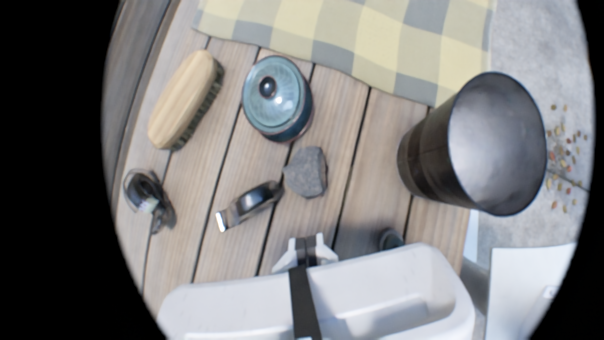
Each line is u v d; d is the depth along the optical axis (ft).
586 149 4.042
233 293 0.428
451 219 1.166
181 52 1.326
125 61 1.433
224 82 1.291
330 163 1.215
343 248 1.143
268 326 0.367
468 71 1.288
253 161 1.215
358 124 1.252
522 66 4.340
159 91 1.283
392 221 1.165
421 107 1.268
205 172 1.203
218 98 1.275
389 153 1.224
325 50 1.306
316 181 1.083
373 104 1.270
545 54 4.397
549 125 4.132
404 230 1.202
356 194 1.188
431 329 0.312
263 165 1.212
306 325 0.328
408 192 1.190
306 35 1.322
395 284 0.434
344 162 1.216
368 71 1.285
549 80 4.296
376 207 1.177
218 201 1.178
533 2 4.617
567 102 4.218
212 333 0.346
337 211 1.174
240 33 1.325
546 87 4.269
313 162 1.104
